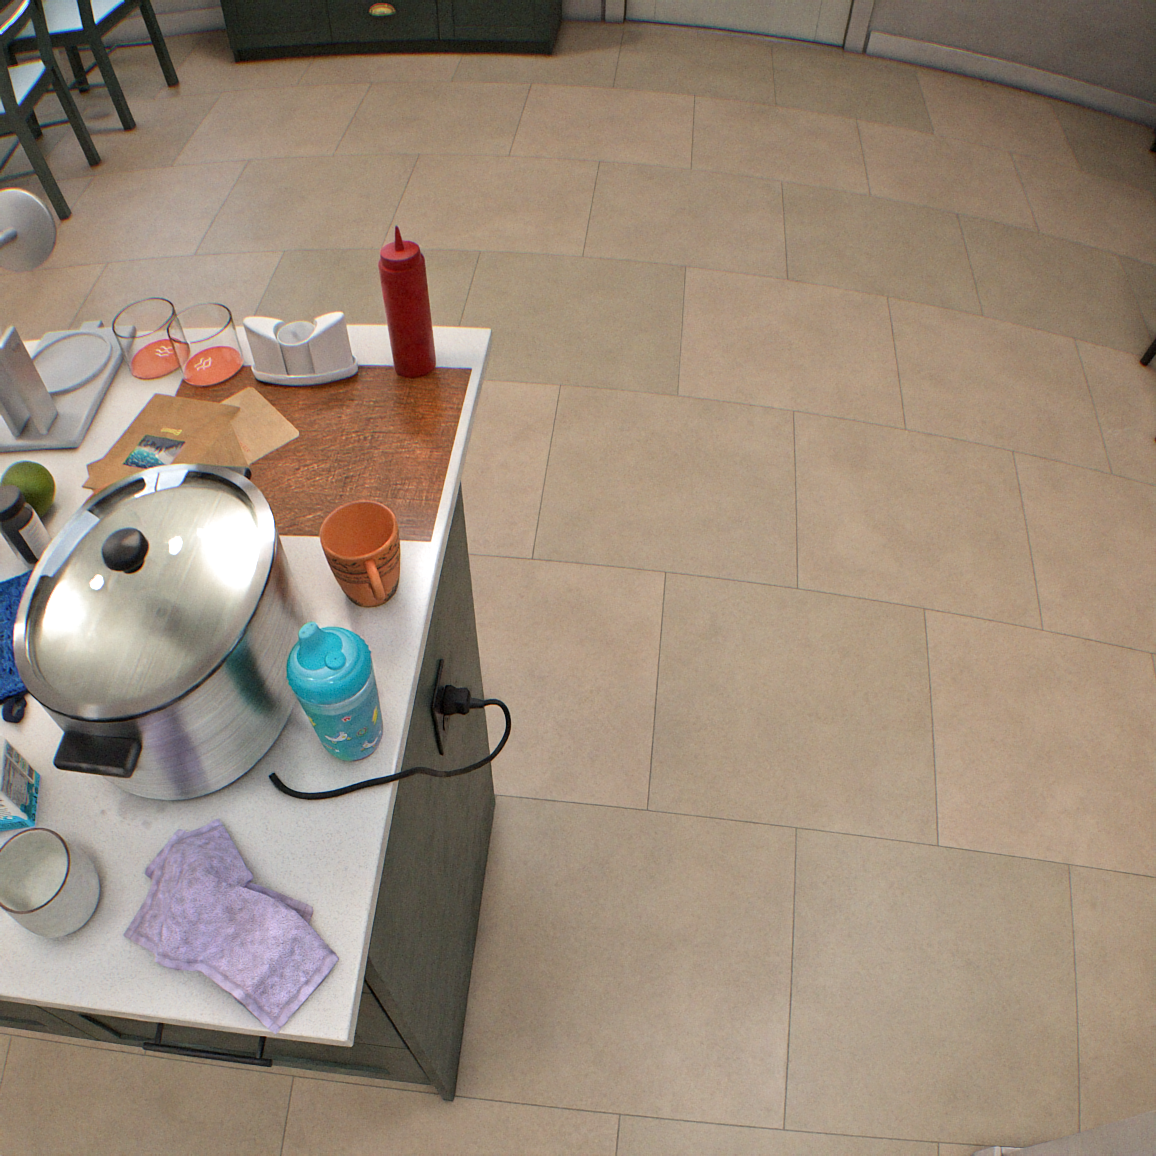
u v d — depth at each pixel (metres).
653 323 2.409
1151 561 2.202
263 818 0.951
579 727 2.016
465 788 1.503
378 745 0.975
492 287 2.453
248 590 0.813
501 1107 1.784
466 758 1.475
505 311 2.418
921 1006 1.847
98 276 2.515
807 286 2.483
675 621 2.099
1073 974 1.869
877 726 2.028
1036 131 2.902
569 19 3.065
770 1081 1.802
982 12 2.748
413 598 1.030
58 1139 1.751
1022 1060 1.816
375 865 0.937
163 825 0.948
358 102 2.828
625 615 2.101
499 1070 1.804
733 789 1.978
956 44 2.913
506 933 1.882
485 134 2.737
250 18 2.775
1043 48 2.827
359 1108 1.780
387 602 1.028
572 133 2.742
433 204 2.593
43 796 0.958
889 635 2.100
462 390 1.129
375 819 0.951
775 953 1.876
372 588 0.973
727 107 2.829
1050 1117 1.783
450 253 2.507
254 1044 1.522
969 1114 1.785
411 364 1.113
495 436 2.265
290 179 2.658
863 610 2.119
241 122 2.802
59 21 2.429
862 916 1.900
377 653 1.008
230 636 0.800
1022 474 2.273
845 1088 1.799
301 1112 1.776
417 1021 1.283
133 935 0.909
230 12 2.738
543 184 2.631
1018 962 1.875
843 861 1.934
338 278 2.473
